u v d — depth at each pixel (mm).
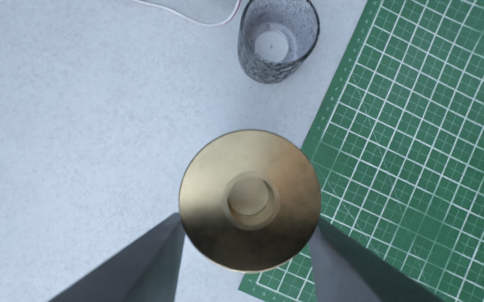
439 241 365
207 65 353
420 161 365
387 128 363
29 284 338
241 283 350
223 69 354
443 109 368
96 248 343
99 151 344
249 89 356
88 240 342
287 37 351
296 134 359
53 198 340
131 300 83
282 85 358
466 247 367
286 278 353
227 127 354
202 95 352
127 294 80
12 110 339
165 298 125
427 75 367
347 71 361
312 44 281
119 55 347
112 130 345
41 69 341
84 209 342
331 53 362
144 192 347
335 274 121
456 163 368
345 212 358
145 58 349
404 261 362
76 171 342
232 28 355
